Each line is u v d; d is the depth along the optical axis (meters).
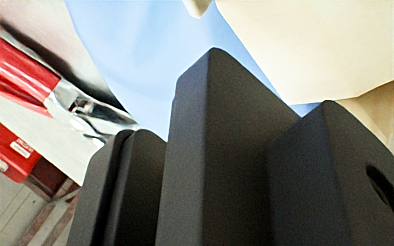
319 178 0.052
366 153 0.060
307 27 0.110
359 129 0.063
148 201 0.066
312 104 0.146
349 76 0.116
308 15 0.107
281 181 0.056
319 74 0.118
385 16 0.107
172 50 0.143
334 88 0.120
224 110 0.060
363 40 0.111
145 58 0.156
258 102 0.068
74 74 0.441
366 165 0.058
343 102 0.127
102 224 0.062
